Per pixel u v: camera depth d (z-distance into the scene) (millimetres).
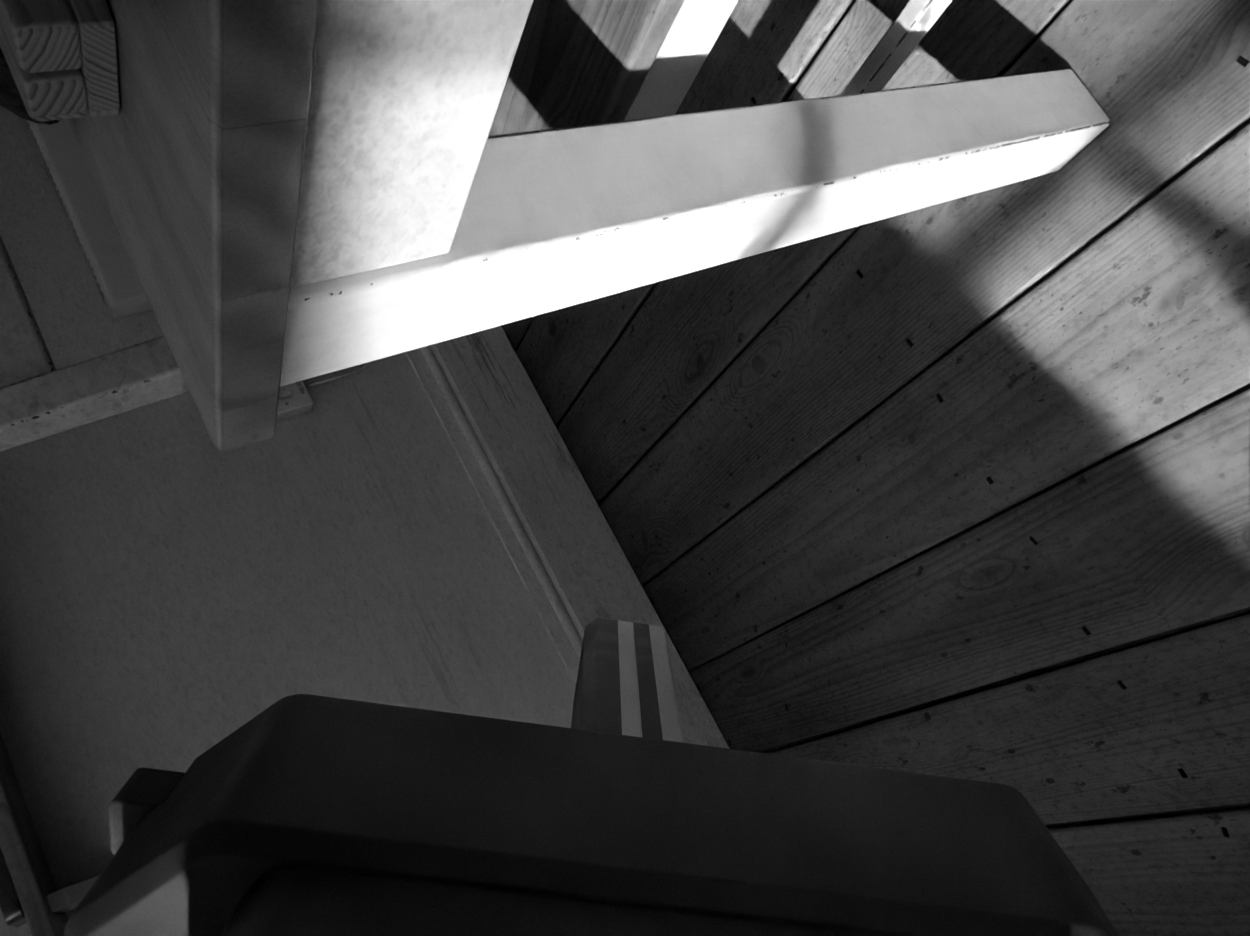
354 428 1614
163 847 90
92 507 1396
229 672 1374
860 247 1030
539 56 628
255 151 277
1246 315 738
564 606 1606
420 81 322
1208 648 852
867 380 1084
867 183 606
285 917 81
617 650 159
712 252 576
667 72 597
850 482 1161
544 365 1713
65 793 1234
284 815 89
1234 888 909
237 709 1357
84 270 1545
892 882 94
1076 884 99
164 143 318
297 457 1552
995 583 1027
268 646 1410
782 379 1201
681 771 105
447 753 102
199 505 1458
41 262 1523
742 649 1483
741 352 1263
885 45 742
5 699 1252
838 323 1091
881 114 632
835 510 1200
